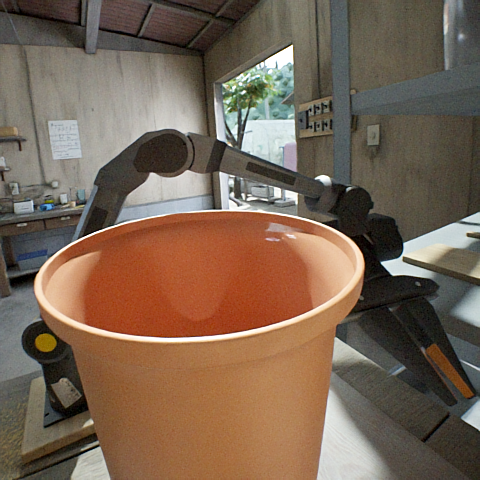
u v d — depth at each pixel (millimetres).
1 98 2501
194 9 2455
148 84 3064
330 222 382
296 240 177
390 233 368
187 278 229
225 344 67
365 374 372
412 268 480
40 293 101
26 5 2428
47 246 2806
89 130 2858
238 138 6270
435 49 1177
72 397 336
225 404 82
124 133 3012
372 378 363
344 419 306
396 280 313
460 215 1180
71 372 334
